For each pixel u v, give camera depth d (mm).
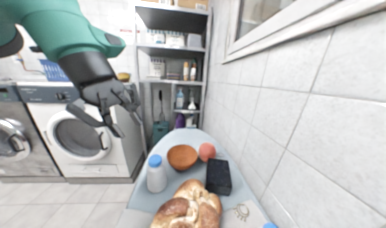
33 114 727
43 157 884
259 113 348
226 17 617
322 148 177
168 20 991
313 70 193
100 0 1053
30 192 900
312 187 188
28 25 115
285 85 254
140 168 1336
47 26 118
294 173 224
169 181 316
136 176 1202
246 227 214
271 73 298
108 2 1069
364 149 130
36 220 725
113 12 1108
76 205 856
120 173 1032
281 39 245
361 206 128
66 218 763
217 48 788
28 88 654
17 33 145
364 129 130
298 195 211
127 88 232
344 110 150
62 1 127
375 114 122
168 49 972
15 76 1179
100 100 175
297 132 223
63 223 732
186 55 1184
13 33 138
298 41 219
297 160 220
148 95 1500
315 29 177
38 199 857
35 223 708
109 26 1151
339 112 156
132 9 782
